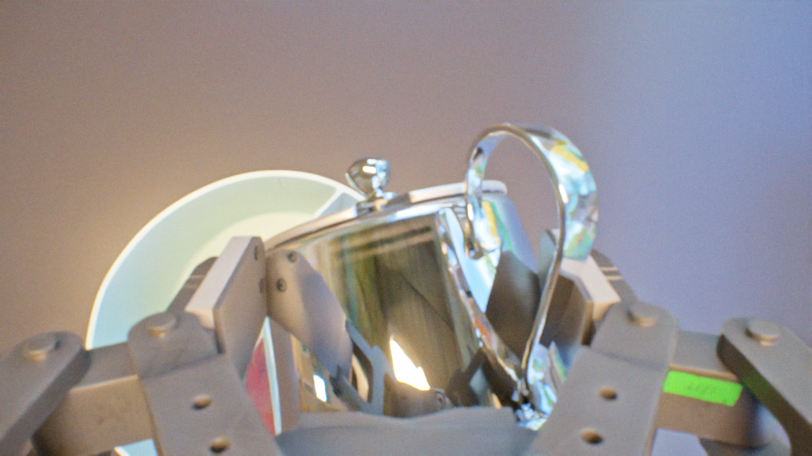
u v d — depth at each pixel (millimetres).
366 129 399
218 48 392
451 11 422
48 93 371
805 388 85
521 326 134
